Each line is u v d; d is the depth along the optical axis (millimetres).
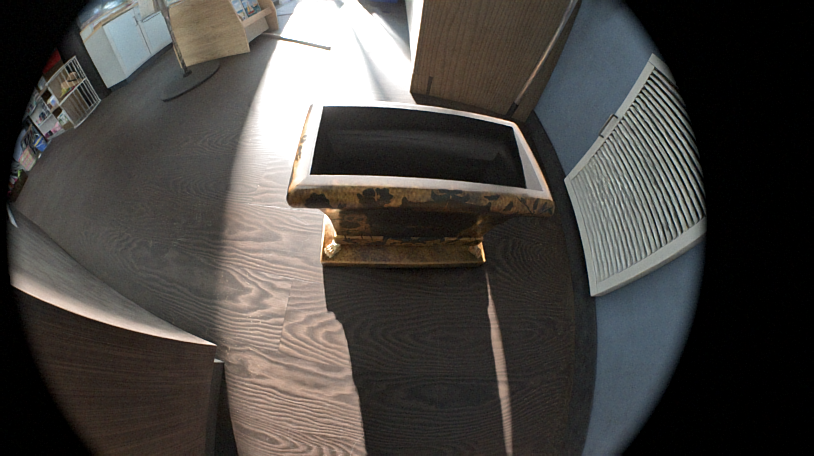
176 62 1408
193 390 293
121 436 105
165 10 596
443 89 883
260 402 422
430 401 430
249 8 1160
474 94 861
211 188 693
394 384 454
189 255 585
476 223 441
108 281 521
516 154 385
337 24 1477
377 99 897
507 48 618
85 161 859
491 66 715
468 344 490
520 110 849
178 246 597
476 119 387
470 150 450
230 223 634
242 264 580
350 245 573
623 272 305
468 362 469
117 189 713
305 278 568
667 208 182
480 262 553
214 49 1188
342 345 497
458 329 509
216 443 348
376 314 531
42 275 100
